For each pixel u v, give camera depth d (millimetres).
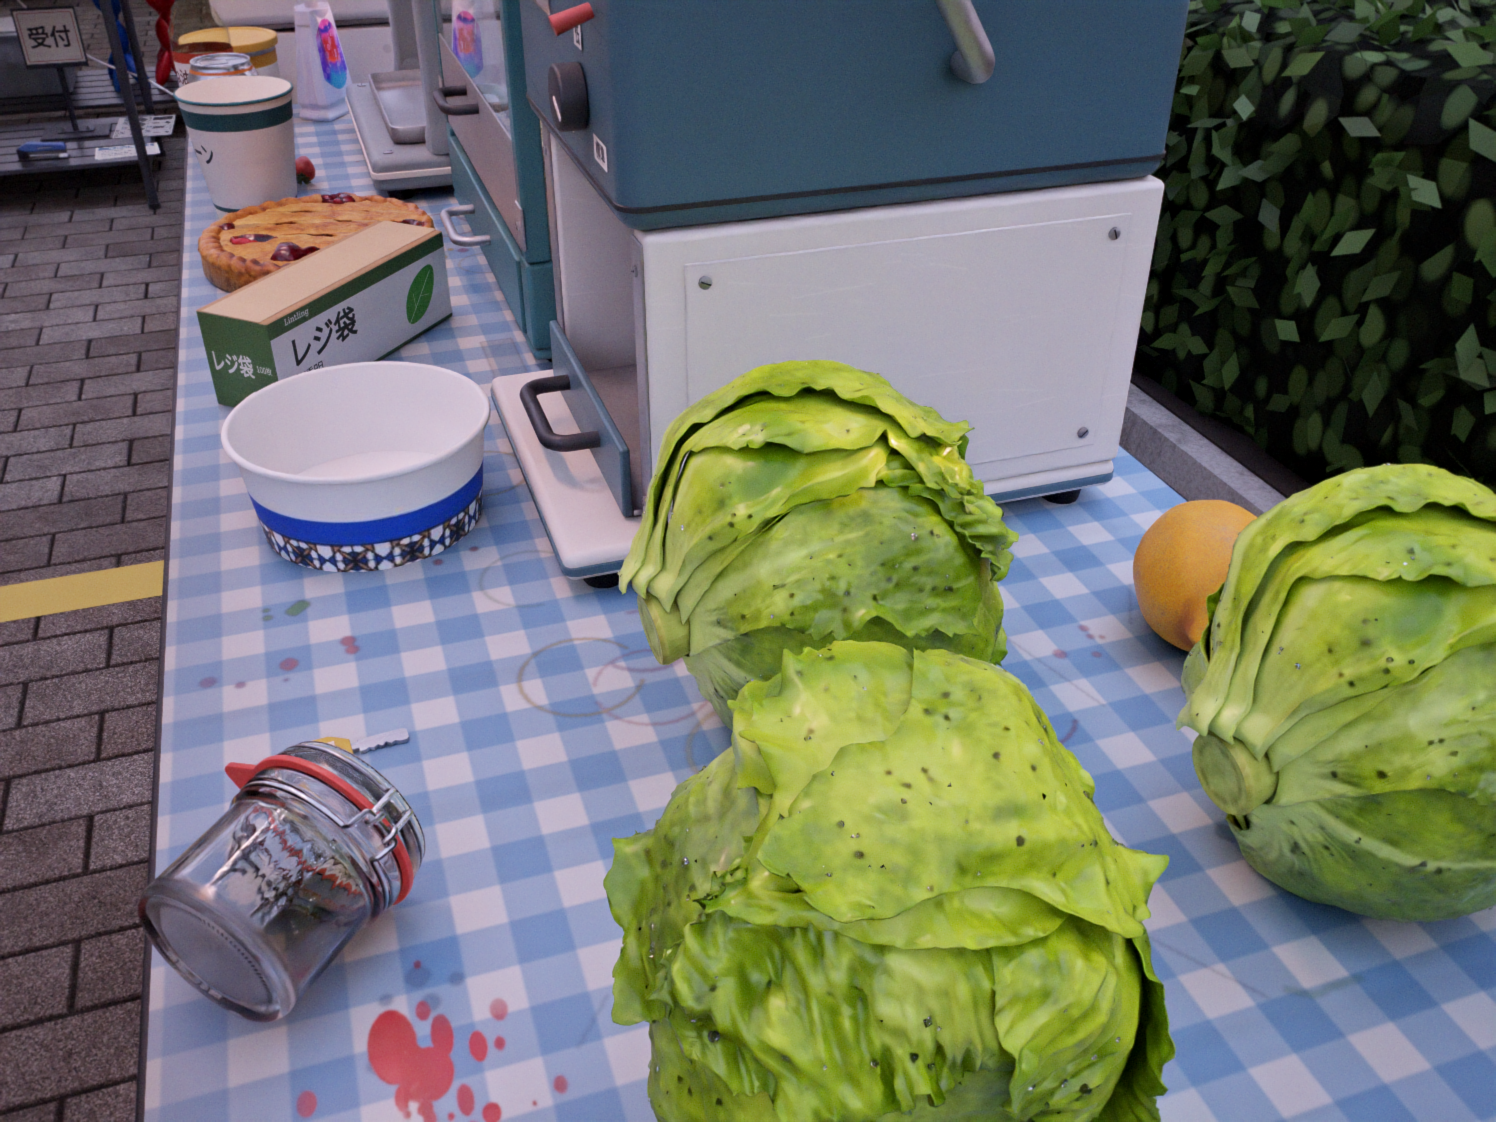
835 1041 347
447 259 1164
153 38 5146
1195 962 519
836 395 571
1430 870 471
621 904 405
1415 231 1129
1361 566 458
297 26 1495
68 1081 1268
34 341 2721
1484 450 1088
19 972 1376
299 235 1140
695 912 367
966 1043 343
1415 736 452
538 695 655
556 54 694
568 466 789
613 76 590
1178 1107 465
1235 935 530
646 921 391
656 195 618
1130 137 686
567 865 559
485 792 597
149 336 2747
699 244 638
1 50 3832
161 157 3815
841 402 562
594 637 696
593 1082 472
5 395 2511
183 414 909
